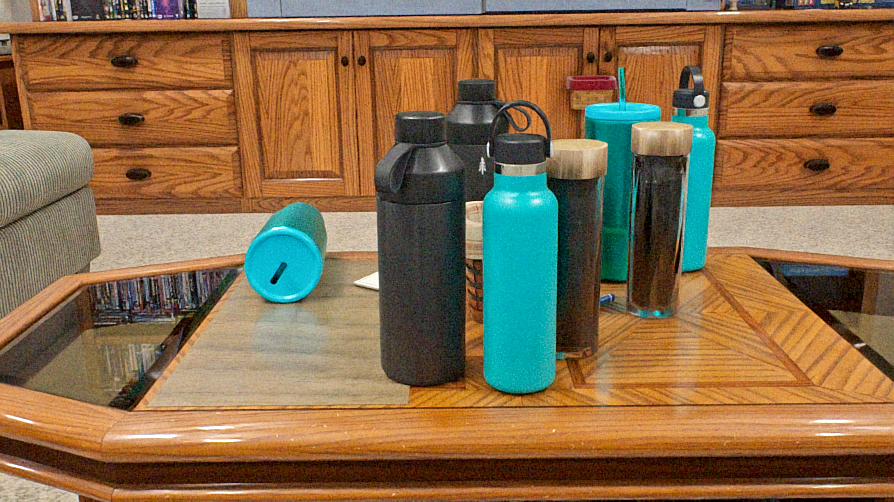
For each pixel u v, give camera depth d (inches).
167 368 35.86
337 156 126.16
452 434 30.33
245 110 123.90
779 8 128.70
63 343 45.70
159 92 123.61
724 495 30.94
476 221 42.31
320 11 120.01
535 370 32.50
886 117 123.64
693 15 118.34
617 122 42.52
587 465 31.18
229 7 122.43
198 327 40.41
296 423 30.96
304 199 128.56
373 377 34.64
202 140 125.48
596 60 121.52
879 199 128.02
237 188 127.52
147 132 124.93
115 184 127.24
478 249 38.39
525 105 30.56
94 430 30.79
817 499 44.88
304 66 122.03
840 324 43.03
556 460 31.13
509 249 31.11
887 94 122.67
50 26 119.27
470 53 121.34
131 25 119.16
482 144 43.81
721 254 50.43
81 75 122.57
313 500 31.12
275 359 36.53
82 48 121.46
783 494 30.91
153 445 30.33
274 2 119.69
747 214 124.11
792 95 122.80
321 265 42.82
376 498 31.06
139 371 38.81
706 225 46.67
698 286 44.94
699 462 31.12
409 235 31.86
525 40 120.78
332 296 44.22
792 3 127.89
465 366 35.60
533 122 124.18
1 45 130.94
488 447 30.22
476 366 35.58
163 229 120.88
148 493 31.16
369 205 128.77
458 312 33.54
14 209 72.95
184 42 121.13
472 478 31.37
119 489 31.27
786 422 30.51
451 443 30.22
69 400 33.04
